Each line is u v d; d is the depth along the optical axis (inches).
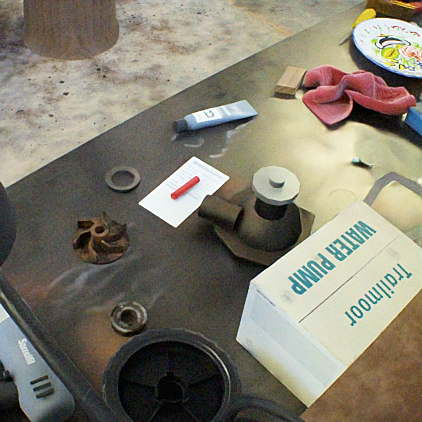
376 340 19.76
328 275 29.67
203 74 107.50
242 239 37.50
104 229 36.63
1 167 88.98
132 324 33.03
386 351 19.49
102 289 35.04
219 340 33.48
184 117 45.47
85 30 104.80
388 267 30.26
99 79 104.46
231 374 30.00
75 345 32.49
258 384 31.86
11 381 28.48
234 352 33.05
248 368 32.46
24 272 35.31
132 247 37.21
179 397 31.03
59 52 107.04
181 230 38.39
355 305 28.61
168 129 44.45
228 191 40.88
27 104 98.87
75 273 35.60
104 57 108.93
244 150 43.62
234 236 37.80
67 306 34.07
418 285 29.64
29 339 14.76
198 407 29.63
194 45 113.46
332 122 45.92
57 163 41.37
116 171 41.03
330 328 27.68
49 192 39.58
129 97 101.71
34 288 34.65
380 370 19.01
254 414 30.69
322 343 27.13
